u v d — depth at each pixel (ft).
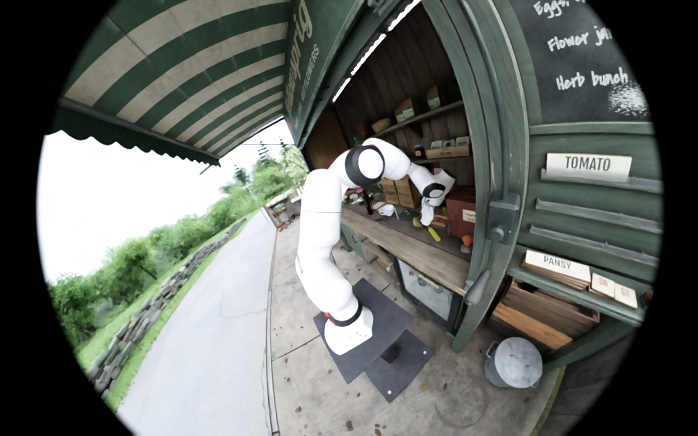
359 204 4.985
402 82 2.614
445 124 2.413
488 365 1.212
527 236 0.886
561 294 0.423
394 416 1.221
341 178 1.163
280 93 3.171
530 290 1.289
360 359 1.121
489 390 0.942
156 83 0.640
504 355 1.020
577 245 0.420
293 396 1.881
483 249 0.894
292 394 1.930
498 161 0.578
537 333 0.943
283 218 16.429
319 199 1.017
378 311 1.626
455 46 0.421
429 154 2.665
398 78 2.622
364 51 2.783
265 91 2.668
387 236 2.742
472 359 1.622
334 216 1.080
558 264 0.537
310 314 4.384
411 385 1.698
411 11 1.342
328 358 2.790
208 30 0.631
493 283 0.868
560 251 0.586
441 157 2.449
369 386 1.928
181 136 1.780
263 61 1.748
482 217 0.817
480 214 0.824
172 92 0.942
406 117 2.653
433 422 0.898
